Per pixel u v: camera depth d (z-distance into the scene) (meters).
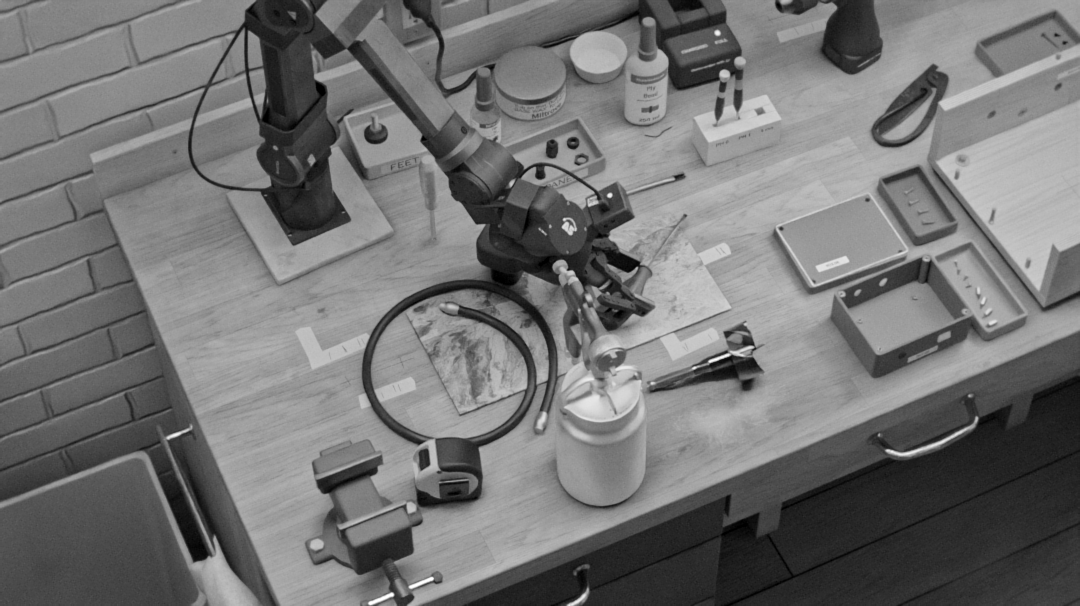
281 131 2.392
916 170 2.602
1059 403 3.496
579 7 2.723
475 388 2.426
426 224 2.573
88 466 3.069
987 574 3.307
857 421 2.401
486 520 2.329
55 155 2.575
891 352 2.407
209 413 2.414
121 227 2.574
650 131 2.658
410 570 2.293
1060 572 3.308
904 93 2.686
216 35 2.546
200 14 2.509
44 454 3.002
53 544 3.032
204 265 2.539
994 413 3.479
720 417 2.404
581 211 2.307
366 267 2.535
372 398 2.410
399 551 2.238
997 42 2.738
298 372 2.446
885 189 2.575
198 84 2.594
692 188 2.603
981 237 2.556
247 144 2.641
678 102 2.686
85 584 3.132
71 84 2.499
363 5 2.225
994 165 2.582
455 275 2.527
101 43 2.472
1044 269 2.487
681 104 2.684
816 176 2.613
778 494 2.494
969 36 2.752
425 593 2.276
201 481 2.972
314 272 2.531
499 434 2.386
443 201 2.594
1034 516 3.369
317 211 2.529
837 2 2.625
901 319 2.481
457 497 2.326
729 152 2.619
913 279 2.511
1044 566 3.314
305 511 2.337
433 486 2.308
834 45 2.698
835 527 3.361
